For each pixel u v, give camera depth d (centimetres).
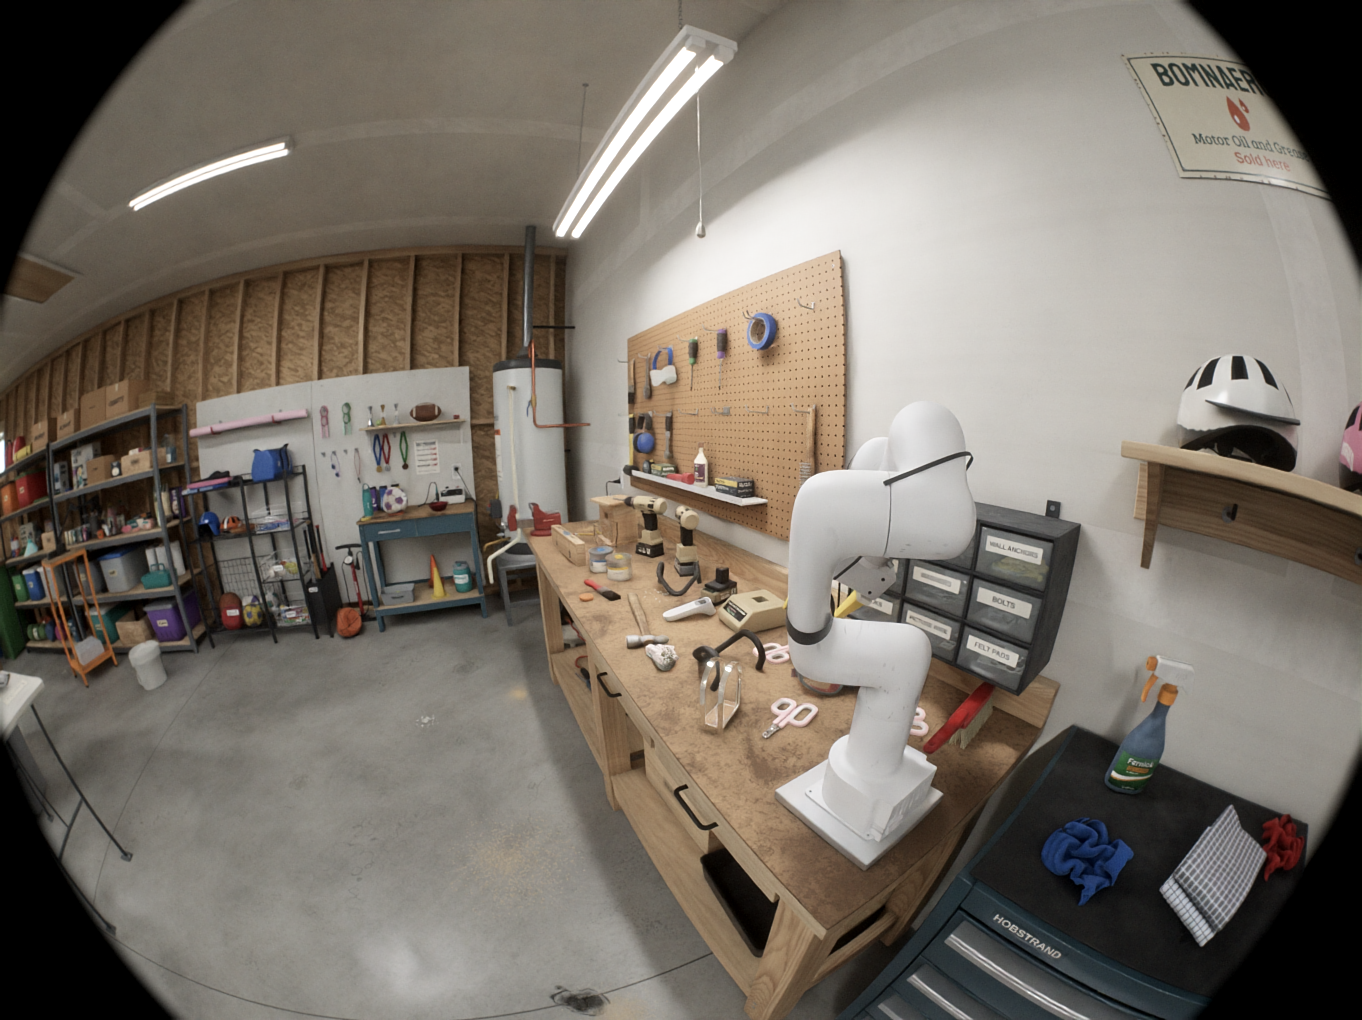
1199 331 31.1
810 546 39.1
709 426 161.1
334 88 81.6
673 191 167.4
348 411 276.5
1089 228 43.6
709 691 85.9
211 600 229.0
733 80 115.6
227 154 77.3
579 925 95.3
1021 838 36.6
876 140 77.1
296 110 81.5
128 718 94.1
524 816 139.8
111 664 123.1
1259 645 23.6
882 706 46.3
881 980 41.9
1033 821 38.5
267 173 112.7
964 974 28.9
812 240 104.8
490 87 120.1
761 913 85.8
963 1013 23.8
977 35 40.7
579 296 312.0
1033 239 54.3
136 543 173.3
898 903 79.8
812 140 94.5
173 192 70.6
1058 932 20.9
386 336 290.4
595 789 158.3
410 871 102.2
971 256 67.1
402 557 321.2
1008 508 69.9
